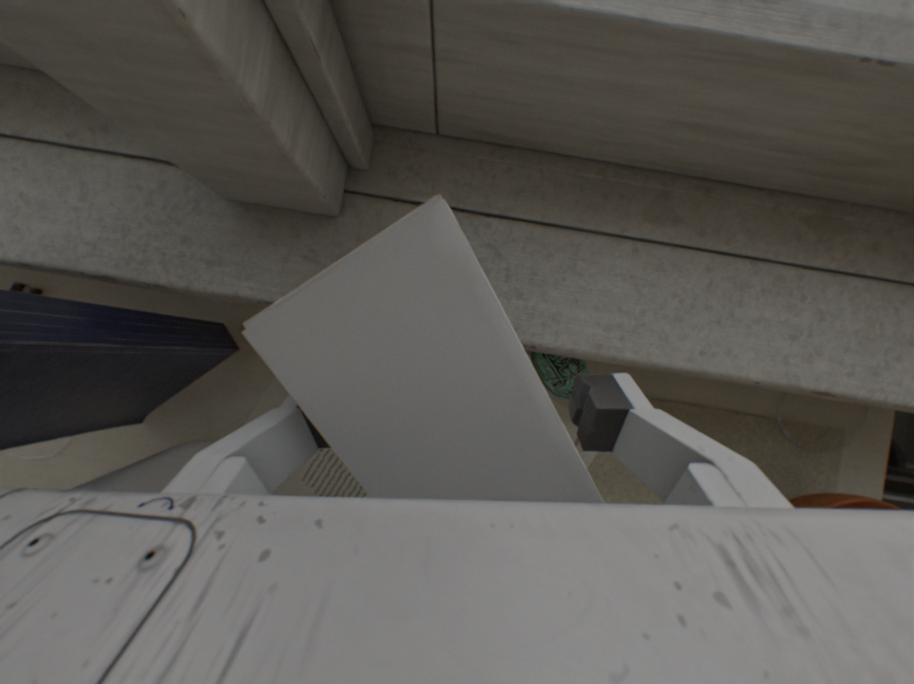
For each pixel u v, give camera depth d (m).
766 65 0.111
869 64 0.106
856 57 0.105
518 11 0.107
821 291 0.176
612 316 0.175
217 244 0.174
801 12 0.104
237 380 0.268
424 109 0.156
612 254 0.176
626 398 0.081
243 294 0.174
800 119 0.129
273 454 0.080
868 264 0.177
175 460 0.227
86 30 0.078
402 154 0.175
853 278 0.177
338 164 0.161
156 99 0.100
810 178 0.161
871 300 0.177
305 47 0.105
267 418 0.080
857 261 0.177
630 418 0.078
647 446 0.076
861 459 0.272
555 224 0.177
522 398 0.070
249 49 0.091
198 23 0.075
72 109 0.174
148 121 0.112
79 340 0.152
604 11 0.104
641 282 0.176
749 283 0.176
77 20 0.076
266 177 0.140
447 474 0.077
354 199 0.175
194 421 0.268
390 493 0.080
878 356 0.176
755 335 0.176
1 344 0.126
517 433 0.072
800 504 0.227
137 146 0.174
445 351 0.067
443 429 0.073
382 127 0.175
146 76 0.091
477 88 0.139
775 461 0.268
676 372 0.180
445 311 0.064
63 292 0.268
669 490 0.074
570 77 0.127
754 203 0.177
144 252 0.174
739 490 0.057
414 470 0.078
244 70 0.091
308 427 0.088
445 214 0.058
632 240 0.177
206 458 0.069
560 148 0.168
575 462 0.074
